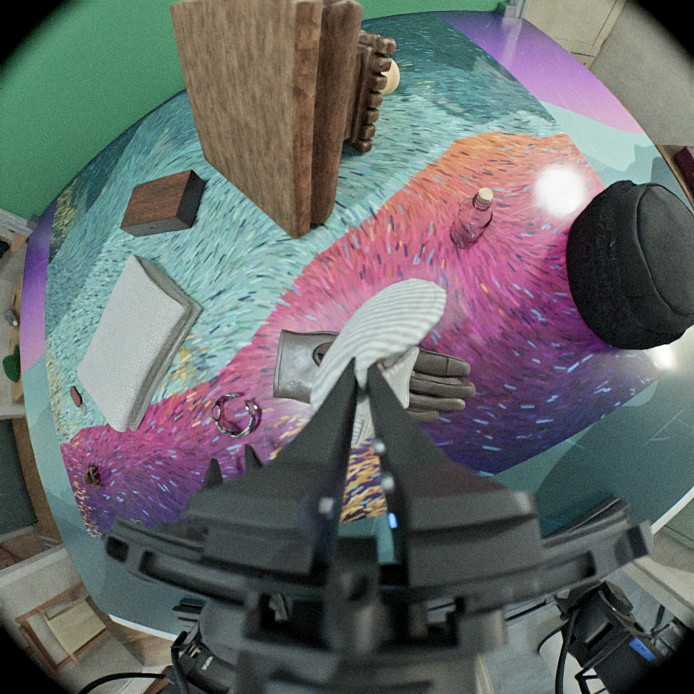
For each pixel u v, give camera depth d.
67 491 0.396
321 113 0.198
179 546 0.060
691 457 0.238
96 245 0.428
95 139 0.439
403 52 0.376
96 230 0.434
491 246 0.323
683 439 0.247
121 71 0.316
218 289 0.368
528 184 0.322
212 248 0.376
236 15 0.116
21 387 1.022
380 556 0.307
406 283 0.156
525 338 0.308
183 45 0.178
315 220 0.339
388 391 0.096
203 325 0.366
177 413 0.360
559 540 0.053
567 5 0.338
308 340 0.326
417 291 0.143
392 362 0.311
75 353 0.410
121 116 0.428
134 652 0.650
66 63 0.208
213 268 0.372
